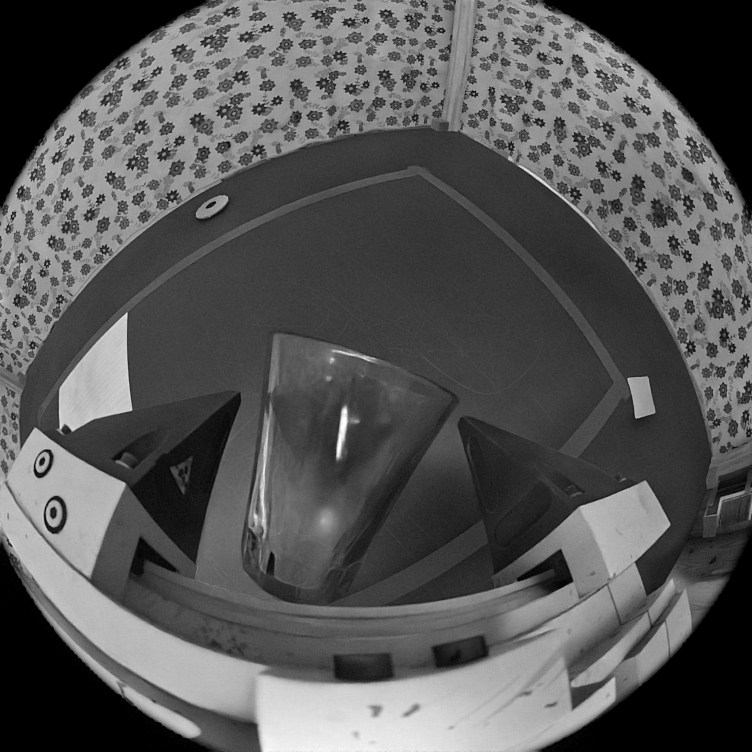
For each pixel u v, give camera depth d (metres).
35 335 0.197
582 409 0.195
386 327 0.219
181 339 0.216
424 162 0.326
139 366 0.206
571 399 0.198
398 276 0.238
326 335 0.216
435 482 0.178
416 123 0.397
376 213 0.271
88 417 0.183
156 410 0.059
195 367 0.206
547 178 0.329
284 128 0.298
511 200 0.298
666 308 0.233
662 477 0.162
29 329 0.171
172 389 0.199
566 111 0.180
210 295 0.233
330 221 0.266
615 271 0.264
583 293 0.242
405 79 0.272
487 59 0.190
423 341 0.215
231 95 0.190
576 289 0.243
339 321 0.220
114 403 0.191
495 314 0.225
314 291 0.231
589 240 0.283
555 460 0.067
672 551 0.117
